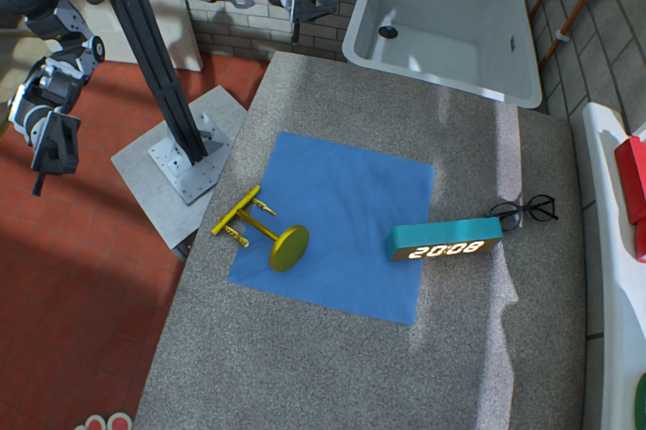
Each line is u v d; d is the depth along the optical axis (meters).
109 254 1.436
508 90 0.868
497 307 0.497
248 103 1.796
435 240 0.471
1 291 1.330
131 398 1.198
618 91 0.511
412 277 0.513
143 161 1.088
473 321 0.488
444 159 0.602
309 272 0.512
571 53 0.686
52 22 0.501
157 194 1.040
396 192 0.571
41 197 1.537
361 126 0.624
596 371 0.436
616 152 0.444
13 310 1.300
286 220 0.545
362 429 0.425
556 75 0.749
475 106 0.658
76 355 1.248
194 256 0.516
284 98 0.646
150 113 1.760
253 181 0.572
